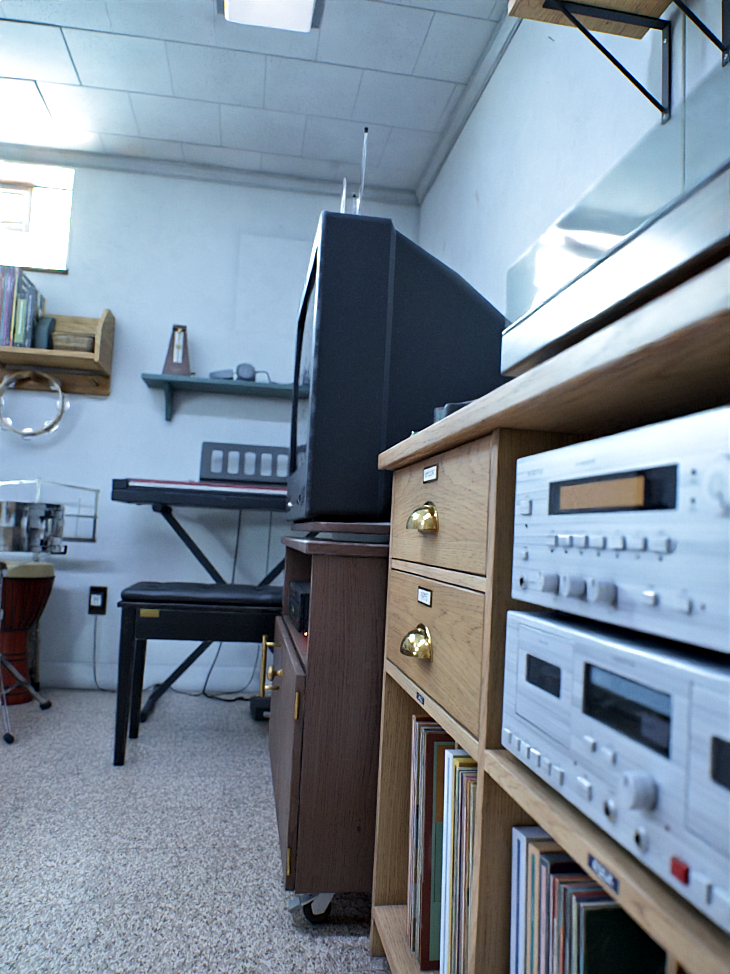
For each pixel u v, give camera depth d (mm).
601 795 484
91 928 1189
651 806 422
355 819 1218
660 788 417
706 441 403
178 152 2969
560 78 1742
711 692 378
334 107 2600
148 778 1926
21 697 2618
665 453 442
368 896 1353
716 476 365
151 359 3034
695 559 406
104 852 1473
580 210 1594
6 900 1259
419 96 2509
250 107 2624
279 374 3117
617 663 475
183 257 3075
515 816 695
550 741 568
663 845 410
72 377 2961
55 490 2948
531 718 608
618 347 432
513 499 709
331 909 1298
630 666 458
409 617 1034
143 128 2796
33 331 2751
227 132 2800
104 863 1425
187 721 2518
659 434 450
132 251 3042
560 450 591
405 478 1115
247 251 3120
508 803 694
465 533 795
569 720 538
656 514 448
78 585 2945
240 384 2875
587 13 1247
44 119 2753
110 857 1453
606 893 572
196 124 2752
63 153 2985
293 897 1335
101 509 2974
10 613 2588
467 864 813
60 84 2525
